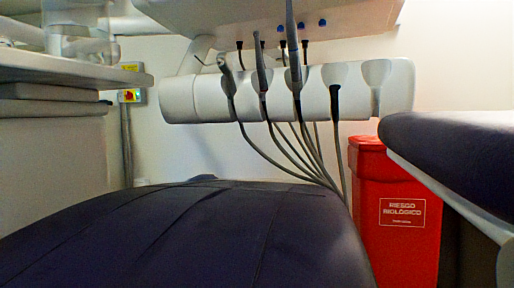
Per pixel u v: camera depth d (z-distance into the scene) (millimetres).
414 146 169
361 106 481
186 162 1514
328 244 311
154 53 1489
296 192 515
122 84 623
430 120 167
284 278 267
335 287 251
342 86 483
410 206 1032
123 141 1576
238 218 381
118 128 1529
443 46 1226
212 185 611
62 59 453
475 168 100
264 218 378
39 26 1609
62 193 609
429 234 1032
